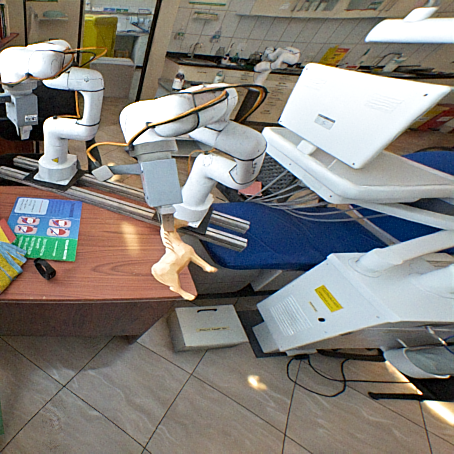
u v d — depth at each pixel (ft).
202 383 3.758
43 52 1.753
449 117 12.102
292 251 3.805
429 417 3.548
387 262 2.272
